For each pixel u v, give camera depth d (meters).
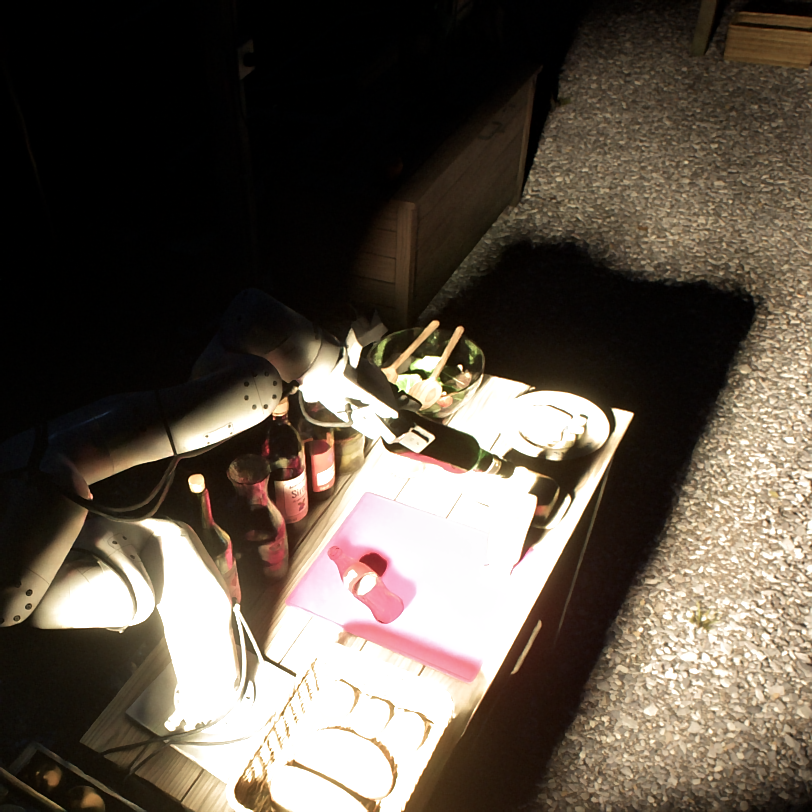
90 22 4.767
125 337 3.363
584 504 1.485
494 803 1.944
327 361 1.013
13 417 3.182
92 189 4.238
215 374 0.928
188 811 1.269
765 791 1.843
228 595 1.125
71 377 3.279
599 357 2.855
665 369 2.749
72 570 1.041
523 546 1.449
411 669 1.337
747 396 2.623
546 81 3.932
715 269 3.040
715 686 2.030
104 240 3.354
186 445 0.949
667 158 3.580
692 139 3.646
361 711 1.280
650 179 3.509
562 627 2.217
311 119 3.698
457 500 1.548
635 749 1.968
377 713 1.273
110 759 1.329
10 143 4.743
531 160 3.749
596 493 1.705
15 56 4.851
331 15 5.289
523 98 3.145
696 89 3.955
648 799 1.880
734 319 2.848
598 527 2.393
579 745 1.999
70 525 0.899
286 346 0.992
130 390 3.167
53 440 0.932
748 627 2.106
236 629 1.447
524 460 1.577
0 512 2.280
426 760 1.148
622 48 4.344
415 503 1.556
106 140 4.609
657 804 1.874
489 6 3.586
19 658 2.348
